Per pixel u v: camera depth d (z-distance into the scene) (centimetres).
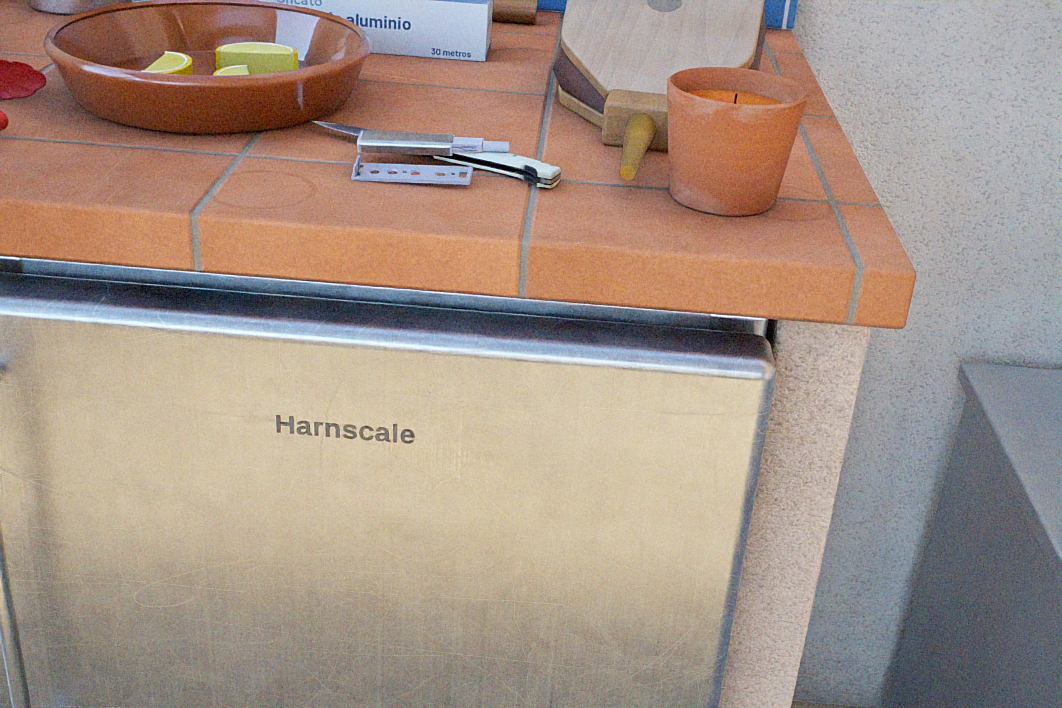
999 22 128.2
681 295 76.5
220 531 84.1
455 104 98.8
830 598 163.1
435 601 85.8
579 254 75.6
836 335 81.6
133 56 101.7
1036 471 120.8
